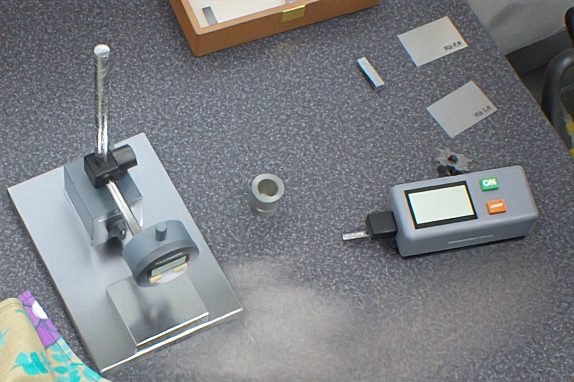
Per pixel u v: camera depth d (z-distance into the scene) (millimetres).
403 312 1365
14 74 1467
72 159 1427
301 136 1442
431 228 1350
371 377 1337
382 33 1495
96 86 1192
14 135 1437
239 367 1340
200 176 1421
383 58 1482
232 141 1438
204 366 1340
